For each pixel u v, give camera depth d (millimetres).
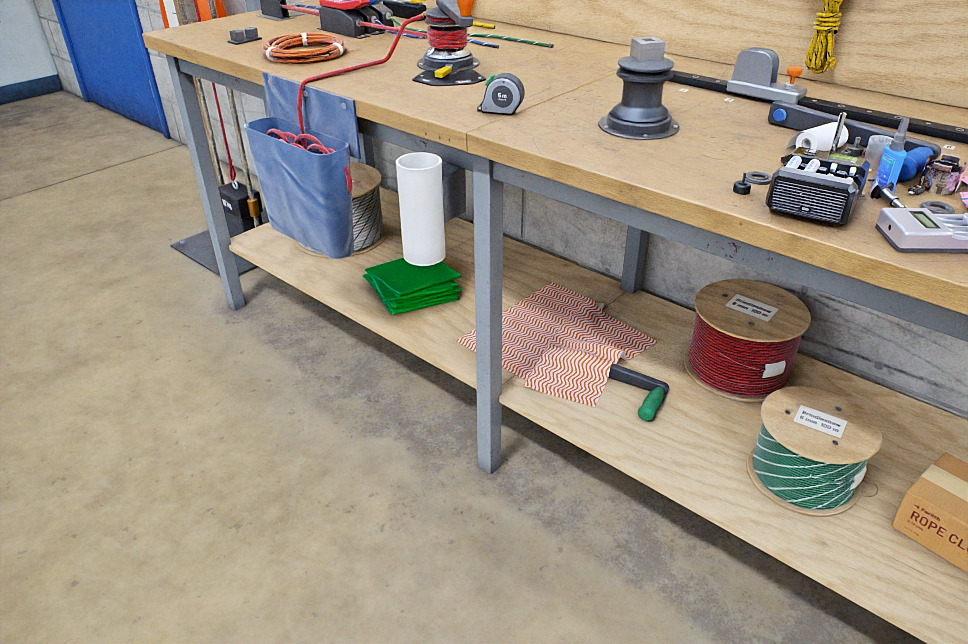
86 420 2024
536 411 1678
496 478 1830
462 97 1486
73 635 1486
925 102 1431
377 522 1719
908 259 924
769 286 1777
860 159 1037
